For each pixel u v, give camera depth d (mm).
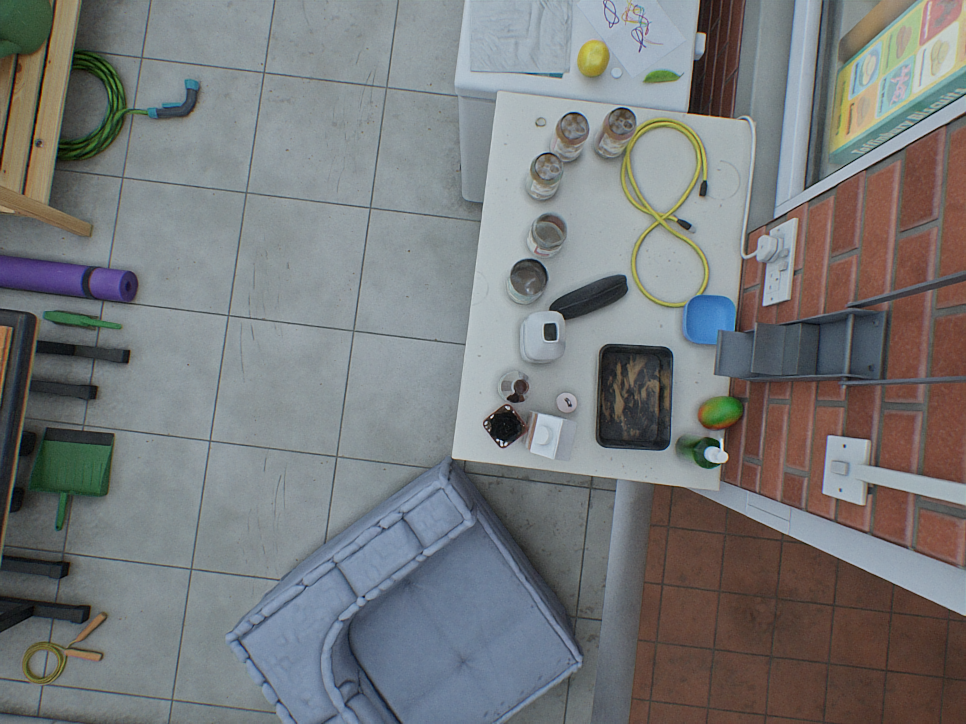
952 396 668
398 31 2204
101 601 2089
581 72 1302
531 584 1768
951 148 716
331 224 2164
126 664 2077
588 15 1330
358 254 2158
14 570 2054
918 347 729
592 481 2117
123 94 2163
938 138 739
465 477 2007
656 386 1233
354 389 2132
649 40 1327
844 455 830
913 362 734
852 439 818
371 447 2121
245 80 2193
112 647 2080
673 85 1322
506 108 1267
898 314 771
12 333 1694
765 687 2079
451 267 2157
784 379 982
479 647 1737
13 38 1868
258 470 2115
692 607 2093
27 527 2102
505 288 1246
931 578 728
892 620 2093
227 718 2068
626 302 1245
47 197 1933
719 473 1226
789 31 1280
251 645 1537
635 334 1242
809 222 1014
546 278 1148
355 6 2209
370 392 2131
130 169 2173
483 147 1641
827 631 2090
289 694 1529
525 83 1322
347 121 2185
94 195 2168
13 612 1973
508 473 2117
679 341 1241
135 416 2124
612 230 1253
